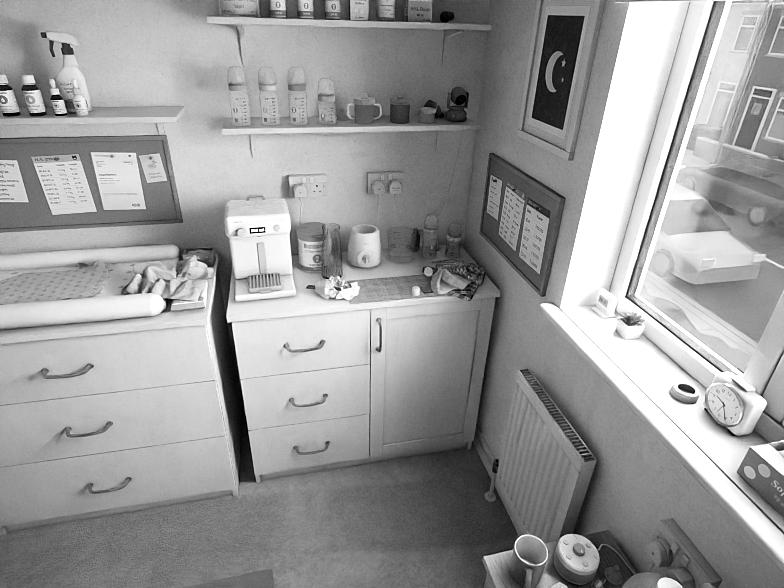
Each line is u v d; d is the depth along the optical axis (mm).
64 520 1895
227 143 1818
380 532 1901
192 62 1669
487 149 1919
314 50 1734
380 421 2040
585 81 1272
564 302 1499
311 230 1878
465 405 2117
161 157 1778
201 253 1859
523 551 1229
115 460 1772
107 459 1762
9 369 1515
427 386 2015
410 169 2023
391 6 1574
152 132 1745
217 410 1766
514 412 1710
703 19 1117
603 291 1465
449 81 1888
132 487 1850
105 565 1760
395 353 1895
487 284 1888
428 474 2148
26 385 1553
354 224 2085
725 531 980
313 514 1961
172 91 1697
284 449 1996
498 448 2065
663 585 943
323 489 2065
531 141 1552
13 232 1802
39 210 1773
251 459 2192
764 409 1046
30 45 1549
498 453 2069
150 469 1827
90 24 1558
